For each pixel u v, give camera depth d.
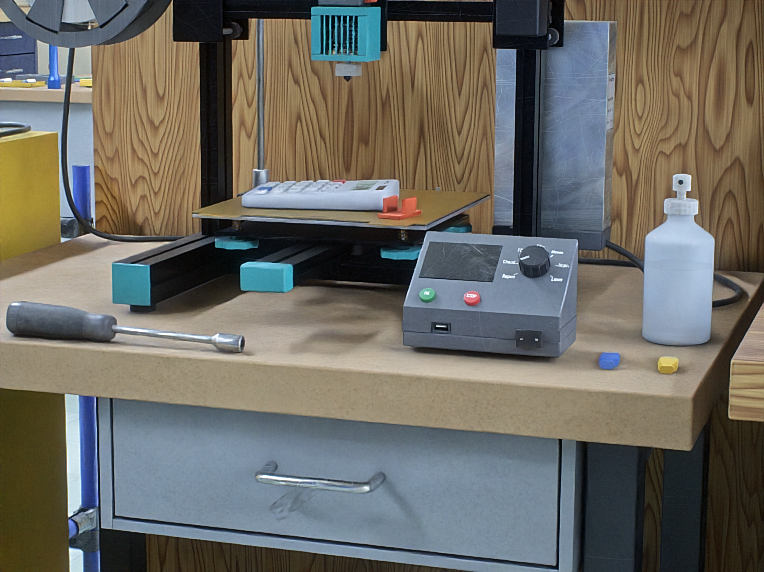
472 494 1.464
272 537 1.531
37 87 4.176
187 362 1.493
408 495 1.482
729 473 1.984
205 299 1.744
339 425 1.491
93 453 2.810
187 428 1.538
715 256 1.946
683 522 1.902
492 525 1.463
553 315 1.460
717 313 1.691
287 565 2.181
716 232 1.941
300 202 1.670
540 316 1.463
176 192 2.140
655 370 1.449
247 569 2.200
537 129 1.718
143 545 2.159
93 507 2.825
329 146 2.067
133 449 1.558
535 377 1.421
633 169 1.958
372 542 1.501
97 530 2.834
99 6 1.759
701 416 1.416
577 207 1.753
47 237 2.111
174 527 1.559
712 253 1.540
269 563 2.188
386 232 1.671
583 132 1.738
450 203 1.724
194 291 1.786
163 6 1.804
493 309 1.478
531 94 1.699
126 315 1.662
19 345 1.542
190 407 1.533
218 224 1.828
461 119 2.010
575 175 1.748
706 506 1.928
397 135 2.038
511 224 1.777
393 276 1.777
